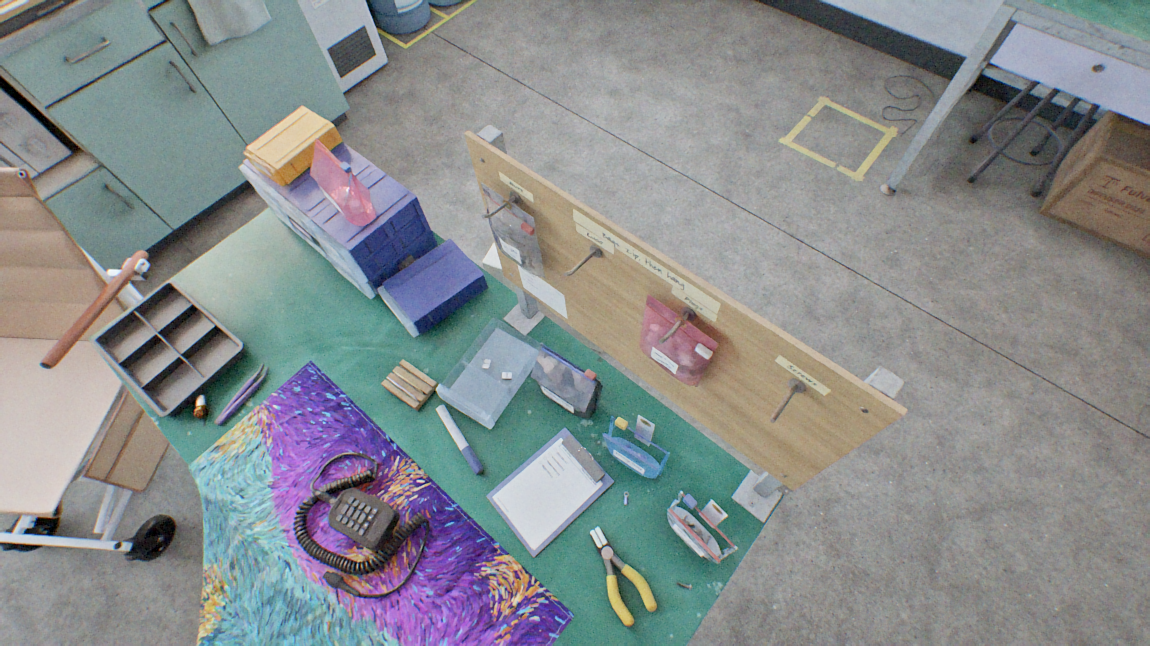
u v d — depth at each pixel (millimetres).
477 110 2489
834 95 2437
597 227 634
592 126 2408
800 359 546
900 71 2494
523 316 1088
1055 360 1796
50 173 1781
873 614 1472
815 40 2624
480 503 921
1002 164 2205
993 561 1521
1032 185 2147
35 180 1769
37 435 1357
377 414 1005
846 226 2091
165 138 1900
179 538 1644
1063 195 1985
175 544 1636
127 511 1689
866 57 2549
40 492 1269
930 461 1658
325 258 1182
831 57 2560
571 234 691
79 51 1599
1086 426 1689
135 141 1835
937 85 2440
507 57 2661
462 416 996
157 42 1746
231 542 930
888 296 1937
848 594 1498
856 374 1802
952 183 2169
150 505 1695
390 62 2680
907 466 1654
